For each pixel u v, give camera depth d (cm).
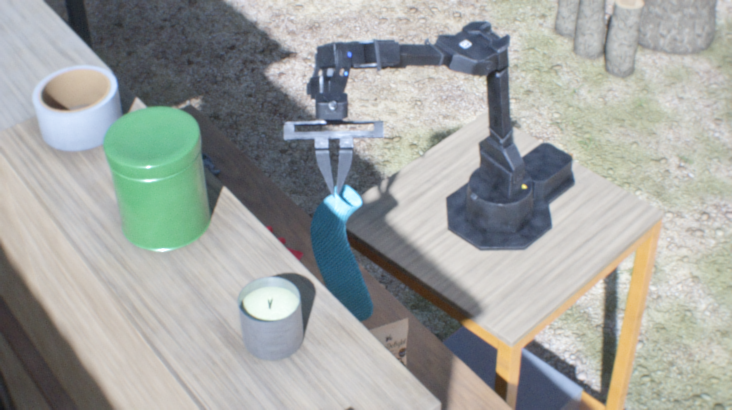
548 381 265.6
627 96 386.8
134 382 125.9
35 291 155.7
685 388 293.9
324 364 107.9
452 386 190.8
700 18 399.2
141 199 115.2
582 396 274.7
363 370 107.3
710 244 333.1
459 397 189.0
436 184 236.0
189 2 437.2
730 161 360.5
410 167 240.1
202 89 395.4
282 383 106.4
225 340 110.4
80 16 237.1
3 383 246.0
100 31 424.5
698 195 349.0
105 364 135.5
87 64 145.2
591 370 299.7
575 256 219.6
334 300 114.0
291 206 224.7
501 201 219.4
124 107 138.2
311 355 108.8
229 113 385.0
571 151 366.0
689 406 289.5
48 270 140.8
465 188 233.5
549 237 223.6
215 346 109.9
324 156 174.9
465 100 387.0
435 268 218.3
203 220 120.8
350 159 175.0
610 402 267.2
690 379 296.1
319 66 177.8
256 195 227.3
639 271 237.5
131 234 119.8
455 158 241.9
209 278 116.6
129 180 113.9
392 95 390.0
